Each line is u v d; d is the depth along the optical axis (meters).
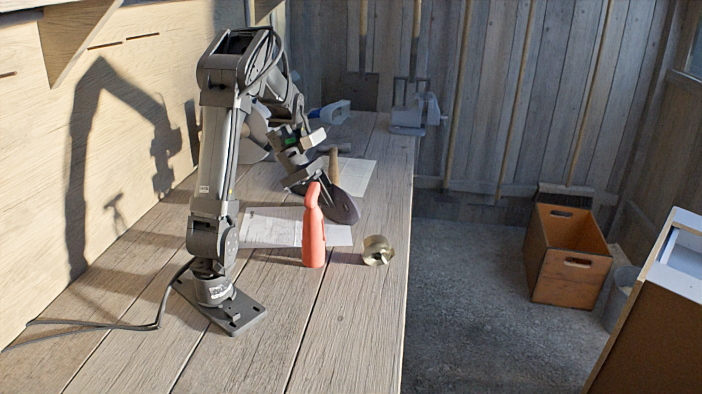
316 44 2.219
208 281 0.632
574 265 1.821
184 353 0.581
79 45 0.567
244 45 0.678
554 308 1.937
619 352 0.943
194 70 1.085
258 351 0.594
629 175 2.224
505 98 2.207
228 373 0.556
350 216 0.897
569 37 2.002
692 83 1.699
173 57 0.975
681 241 1.153
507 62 2.115
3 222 0.543
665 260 0.955
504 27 2.034
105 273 0.731
